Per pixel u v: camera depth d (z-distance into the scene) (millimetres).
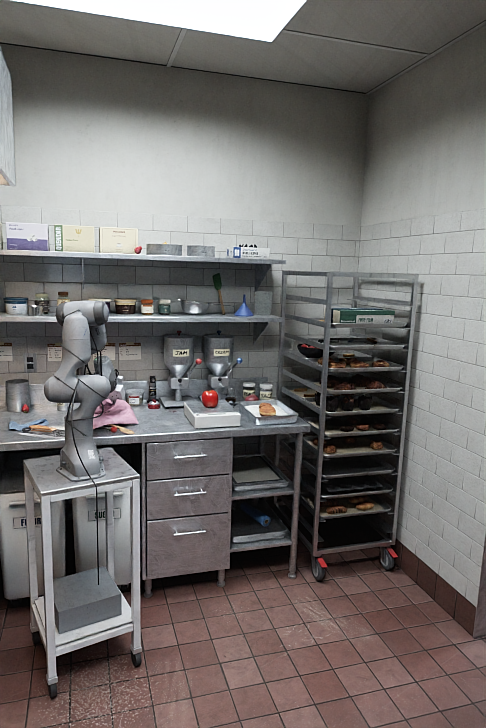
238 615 2622
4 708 2029
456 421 2586
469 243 2472
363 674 2256
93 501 2568
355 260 3459
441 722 2024
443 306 2660
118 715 2013
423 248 2805
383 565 3078
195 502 2671
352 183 3358
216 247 3186
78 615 2155
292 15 2239
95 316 2165
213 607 2679
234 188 3153
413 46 2585
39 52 2744
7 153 1903
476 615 2479
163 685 2166
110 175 2946
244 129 3108
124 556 2671
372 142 3267
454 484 2611
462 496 2557
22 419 2727
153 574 2677
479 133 2393
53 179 2869
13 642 2387
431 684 2211
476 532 2470
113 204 2978
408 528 2993
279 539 2940
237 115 3083
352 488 2953
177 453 2598
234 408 3070
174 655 2336
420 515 2883
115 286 3060
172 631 2491
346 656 2360
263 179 3193
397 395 3069
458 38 2478
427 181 2759
